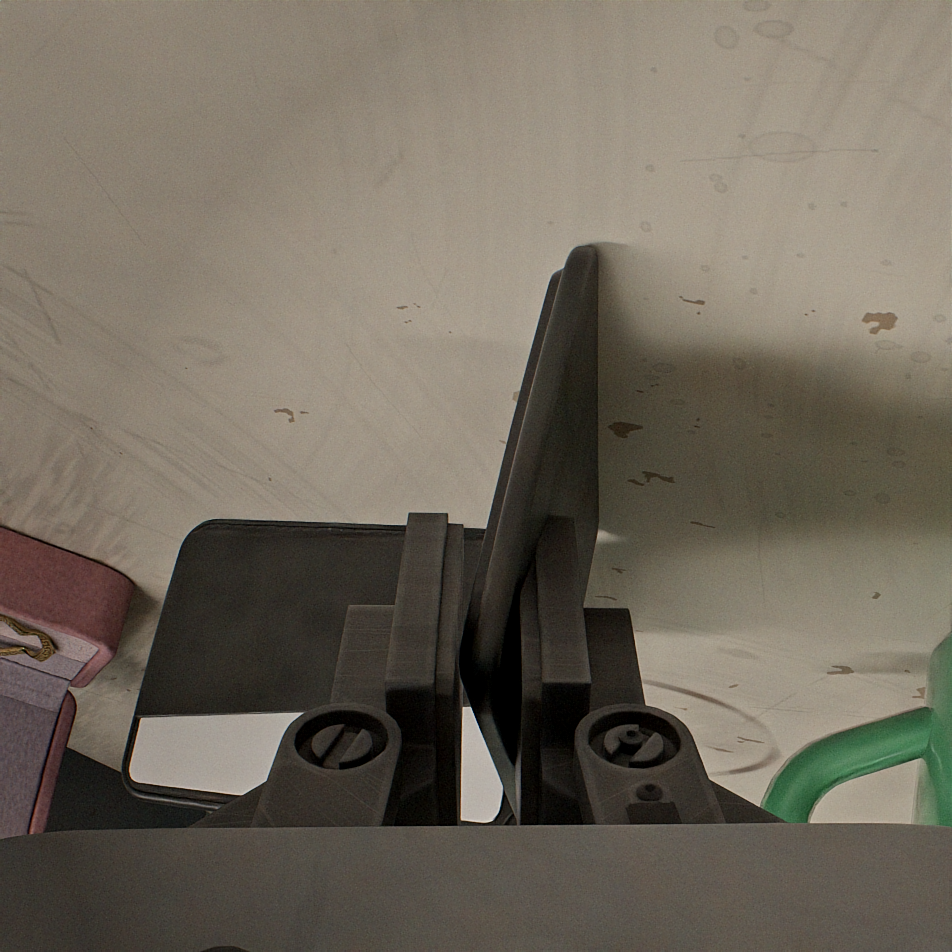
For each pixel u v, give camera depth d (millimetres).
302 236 148
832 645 281
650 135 129
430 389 186
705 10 110
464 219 144
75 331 170
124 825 612
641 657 301
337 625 227
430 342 172
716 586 254
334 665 224
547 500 145
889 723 255
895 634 270
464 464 210
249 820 106
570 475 165
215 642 227
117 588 273
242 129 127
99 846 74
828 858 88
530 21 112
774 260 150
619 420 192
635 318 164
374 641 133
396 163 134
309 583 230
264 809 100
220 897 73
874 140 127
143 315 166
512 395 186
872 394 178
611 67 118
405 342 173
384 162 134
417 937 74
